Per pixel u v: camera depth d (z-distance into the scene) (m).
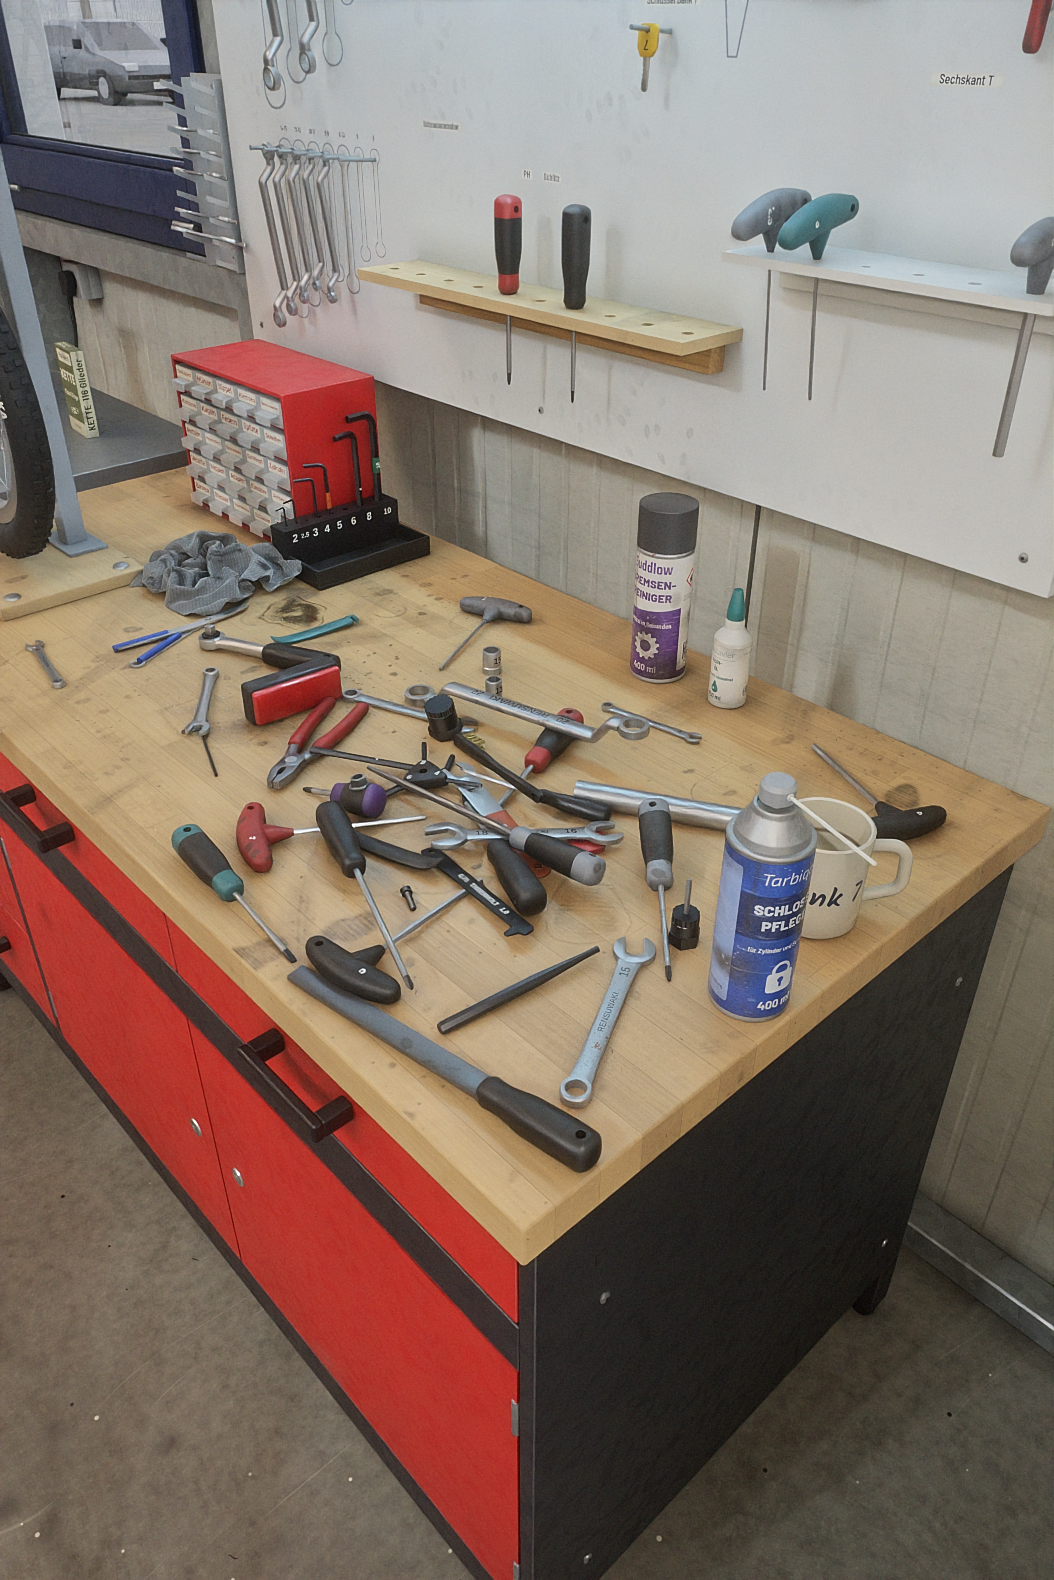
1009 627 1.251
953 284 0.904
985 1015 1.477
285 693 1.246
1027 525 1.015
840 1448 1.435
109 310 2.560
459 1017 0.874
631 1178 0.848
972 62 0.907
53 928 1.538
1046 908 1.350
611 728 1.141
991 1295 1.576
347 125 1.482
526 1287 0.825
